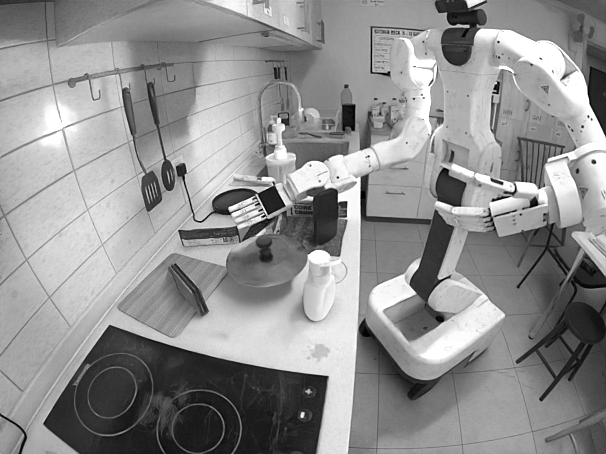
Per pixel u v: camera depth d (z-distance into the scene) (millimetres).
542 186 2096
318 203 713
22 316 330
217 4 425
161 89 745
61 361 396
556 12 1496
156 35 584
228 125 1258
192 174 994
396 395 1140
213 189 1137
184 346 501
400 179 2194
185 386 417
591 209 235
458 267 1913
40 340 364
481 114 653
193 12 442
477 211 344
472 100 623
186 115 907
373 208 2368
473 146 679
